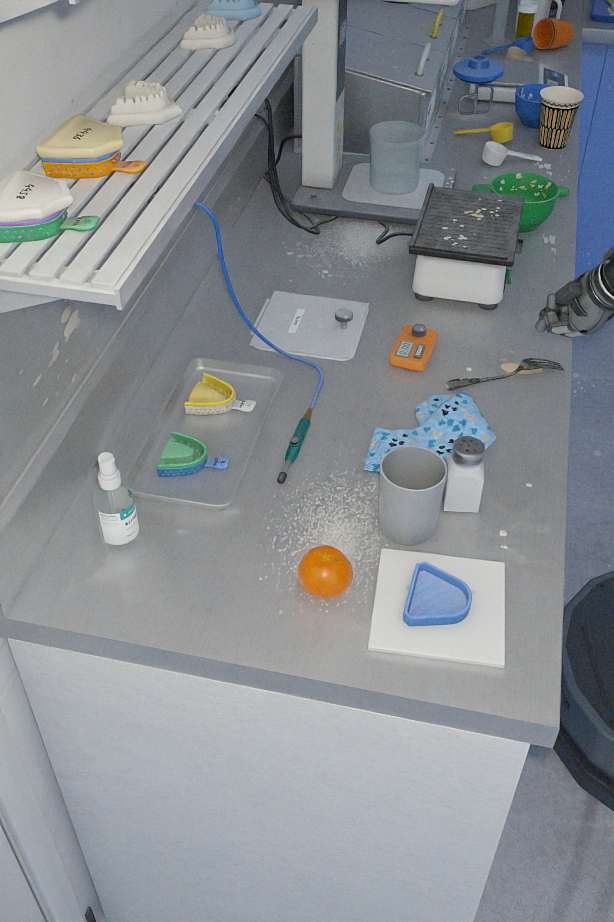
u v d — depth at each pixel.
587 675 1.787
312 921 1.444
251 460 1.261
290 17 1.269
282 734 1.092
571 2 2.739
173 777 1.227
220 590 1.094
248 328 1.491
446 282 1.511
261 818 1.249
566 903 1.710
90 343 1.228
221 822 1.284
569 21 2.613
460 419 1.278
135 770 1.239
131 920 1.623
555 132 1.958
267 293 1.568
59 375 1.149
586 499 2.486
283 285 1.586
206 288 1.578
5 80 0.933
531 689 0.996
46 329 1.098
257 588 1.097
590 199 2.917
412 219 1.721
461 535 1.161
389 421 1.323
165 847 1.383
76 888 1.527
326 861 1.292
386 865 1.258
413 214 1.729
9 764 1.164
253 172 1.805
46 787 1.332
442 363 1.425
